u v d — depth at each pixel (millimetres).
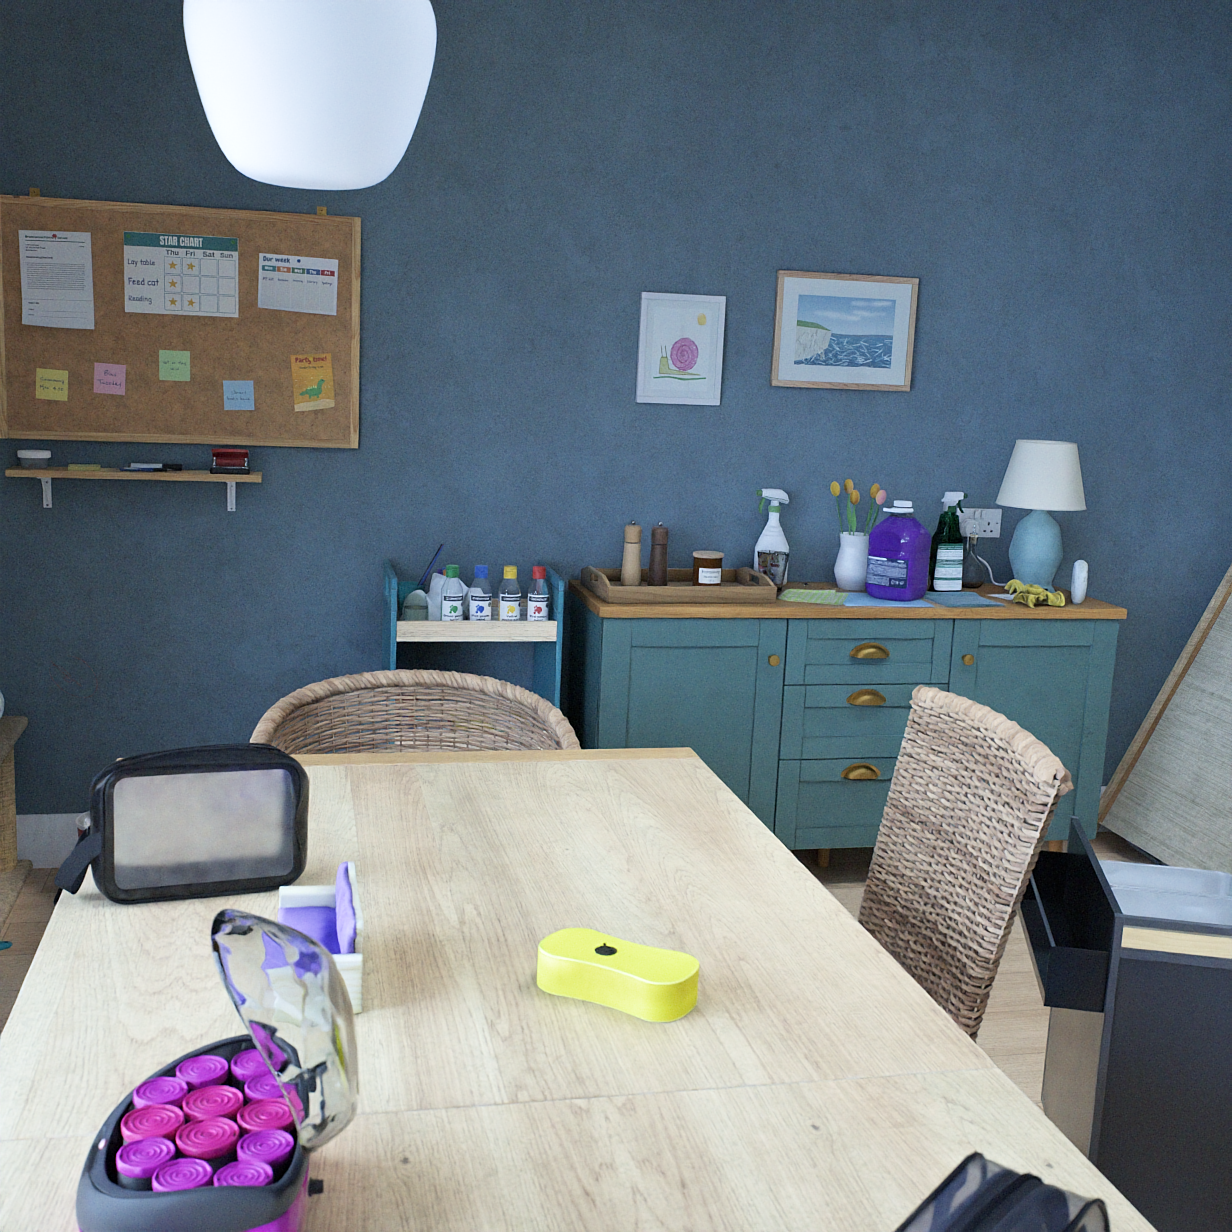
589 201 3844
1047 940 2391
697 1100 1346
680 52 3823
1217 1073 2115
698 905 1825
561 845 2024
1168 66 4131
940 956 2059
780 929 1760
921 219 4055
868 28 3921
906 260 4068
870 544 3879
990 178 4077
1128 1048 2131
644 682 3679
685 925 1759
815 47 3899
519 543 3975
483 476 3919
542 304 3867
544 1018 1498
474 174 3766
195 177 3619
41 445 3657
